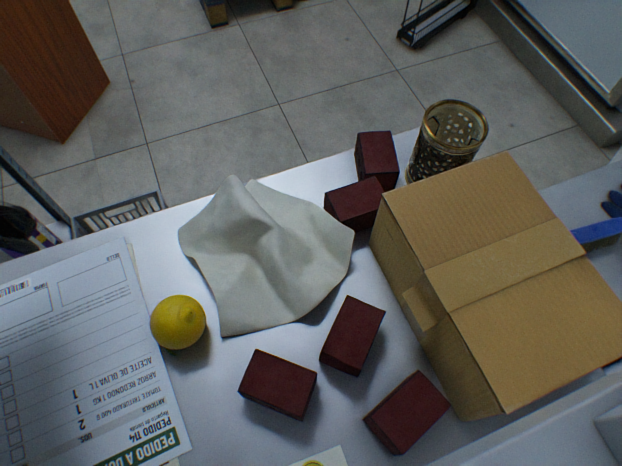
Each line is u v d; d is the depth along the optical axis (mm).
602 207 973
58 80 1683
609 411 196
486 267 446
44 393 500
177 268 578
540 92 1972
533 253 453
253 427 486
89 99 1881
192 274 574
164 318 477
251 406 497
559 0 1795
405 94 1958
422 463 469
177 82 1989
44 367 514
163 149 1803
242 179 1733
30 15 1477
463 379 446
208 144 1817
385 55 2081
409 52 2092
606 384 220
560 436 195
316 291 527
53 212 1431
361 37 2142
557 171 1760
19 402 494
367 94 1957
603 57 1697
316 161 663
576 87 1837
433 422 442
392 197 486
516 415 493
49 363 516
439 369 499
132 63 2049
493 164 508
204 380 510
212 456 472
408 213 477
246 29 2168
